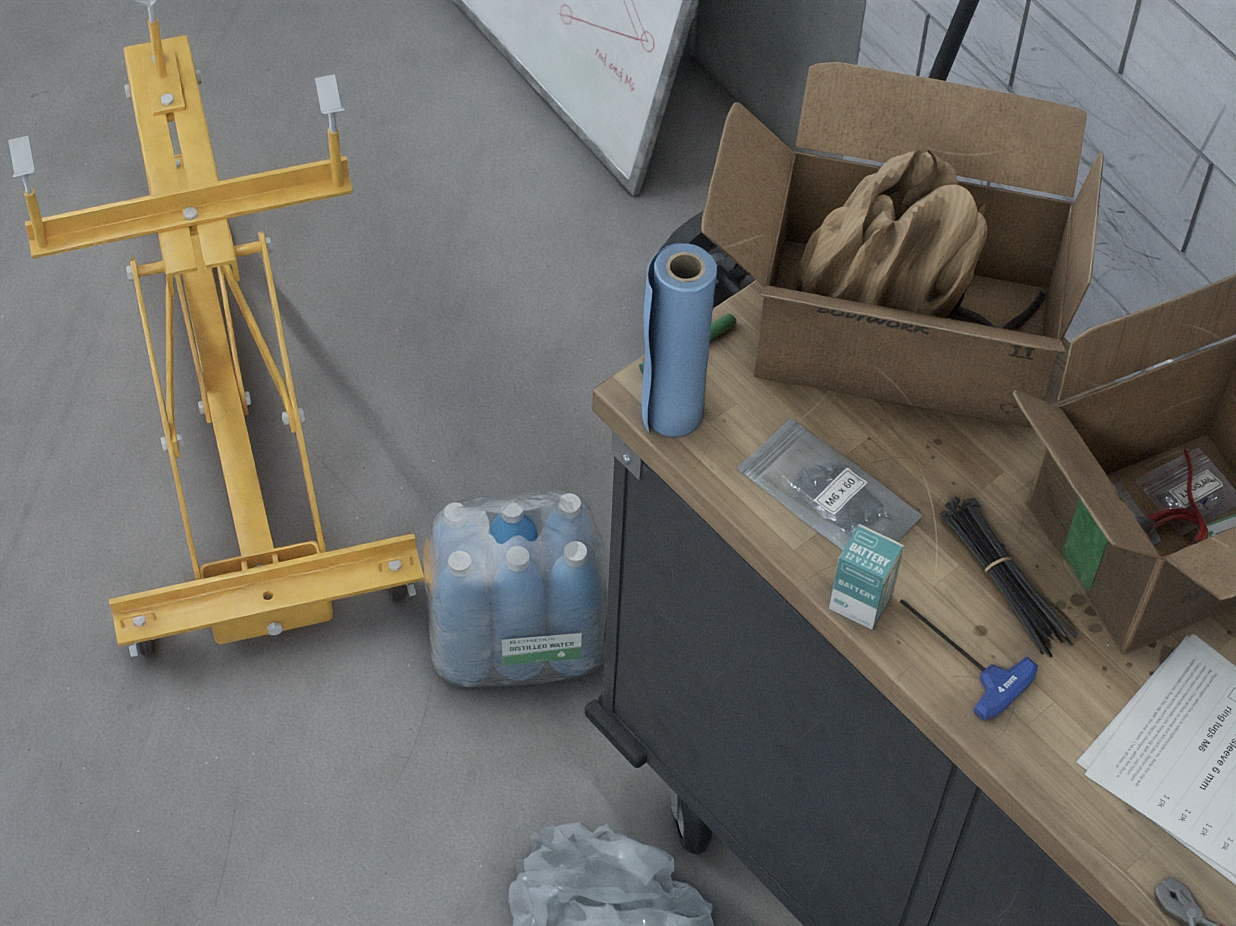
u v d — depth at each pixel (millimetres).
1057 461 2300
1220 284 2401
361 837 3375
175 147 4160
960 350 2569
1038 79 3400
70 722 3465
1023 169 2647
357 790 3420
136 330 3910
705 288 2423
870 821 2748
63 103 4219
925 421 2656
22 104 4215
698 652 2886
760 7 4026
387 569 3529
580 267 4023
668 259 2438
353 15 4374
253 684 3518
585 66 4115
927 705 2438
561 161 4167
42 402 3814
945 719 2429
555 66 4192
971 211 2428
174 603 3479
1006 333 2484
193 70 3620
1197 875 2329
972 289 2770
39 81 4251
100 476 3731
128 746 3446
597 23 4043
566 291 3990
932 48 3608
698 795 3160
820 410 2660
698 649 2881
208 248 3402
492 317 3951
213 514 3697
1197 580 2269
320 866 3345
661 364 2529
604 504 3735
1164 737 2421
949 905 2697
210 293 3850
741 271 3820
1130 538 2297
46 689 3497
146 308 3938
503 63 4309
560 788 3435
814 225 2771
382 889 3328
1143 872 2330
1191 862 2338
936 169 2562
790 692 2729
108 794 3397
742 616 2721
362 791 3419
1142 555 2360
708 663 2880
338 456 3772
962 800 2518
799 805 2895
